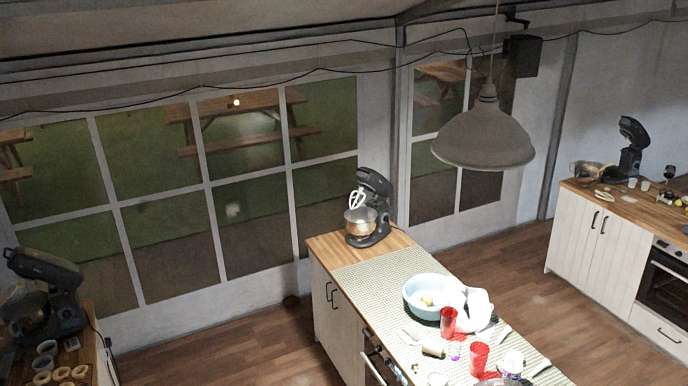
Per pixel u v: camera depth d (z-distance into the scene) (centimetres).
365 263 312.0
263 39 319.9
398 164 407.3
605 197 376.0
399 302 278.9
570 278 418.8
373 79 371.7
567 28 424.3
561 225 414.5
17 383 236.0
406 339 253.0
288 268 409.9
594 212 381.1
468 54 387.3
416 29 361.6
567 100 463.6
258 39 318.6
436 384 227.4
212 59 307.2
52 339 259.1
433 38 370.7
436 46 374.9
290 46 325.4
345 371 327.6
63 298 258.1
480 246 485.4
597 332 380.1
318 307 351.3
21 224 305.0
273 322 399.8
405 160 416.6
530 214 519.6
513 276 442.9
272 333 389.0
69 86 279.2
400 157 412.8
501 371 234.0
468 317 266.0
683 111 551.5
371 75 369.6
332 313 324.5
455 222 474.5
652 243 342.8
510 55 392.2
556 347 367.9
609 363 353.2
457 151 181.6
